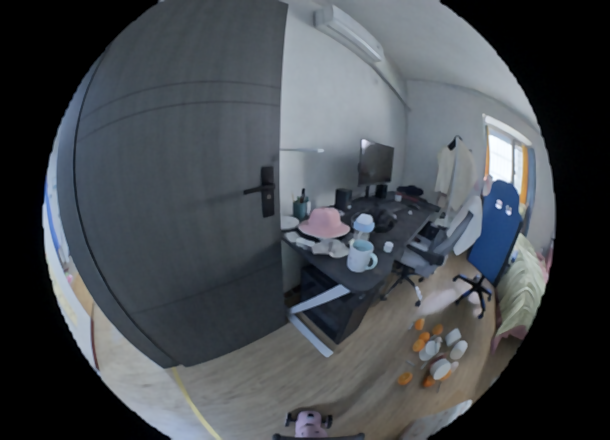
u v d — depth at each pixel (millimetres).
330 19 527
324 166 1171
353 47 872
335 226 814
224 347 749
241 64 403
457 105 1336
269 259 787
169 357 511
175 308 508
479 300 772
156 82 244
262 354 832
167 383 366
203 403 352
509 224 448
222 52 333
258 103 515
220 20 227
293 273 1308
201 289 583
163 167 383
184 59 263
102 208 244
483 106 877
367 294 818
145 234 388
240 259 679
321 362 789
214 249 586
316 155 1090
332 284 905
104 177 229
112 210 278
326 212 806
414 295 1247
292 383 639
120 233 313
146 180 353
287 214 1084
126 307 328
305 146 1007
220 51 326
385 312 1135
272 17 331
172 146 382
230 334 754
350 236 811
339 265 614
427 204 1403
